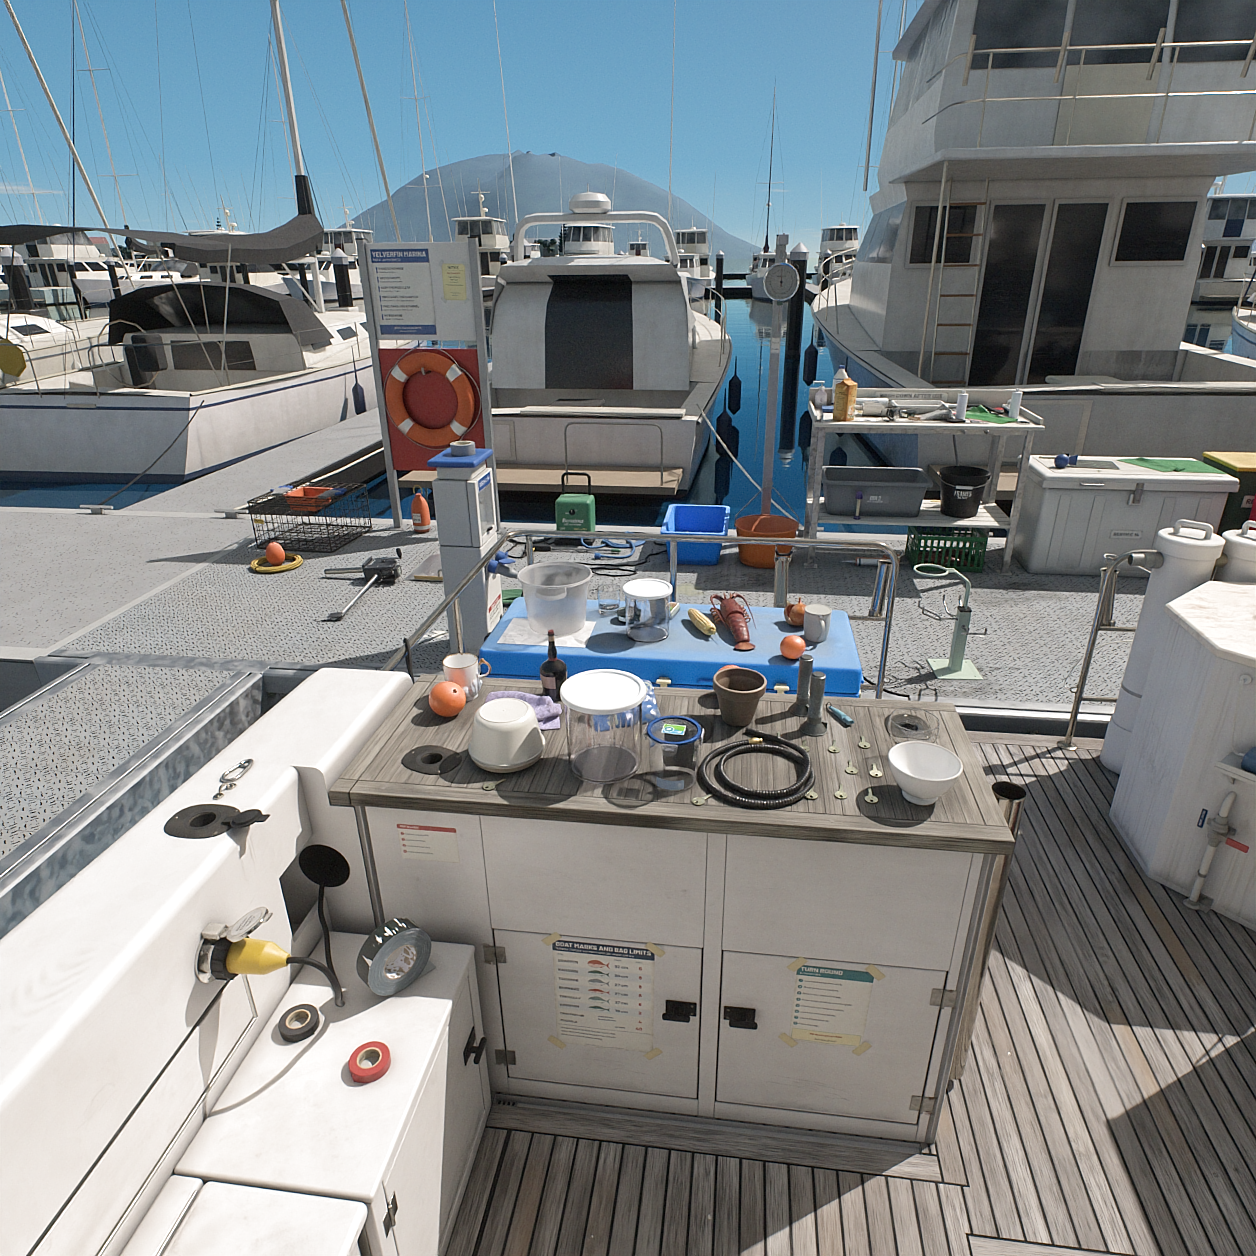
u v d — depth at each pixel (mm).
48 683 3762
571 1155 1757
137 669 3876
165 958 1225
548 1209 1657
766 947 1609
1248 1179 1699
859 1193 1680
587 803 1528
